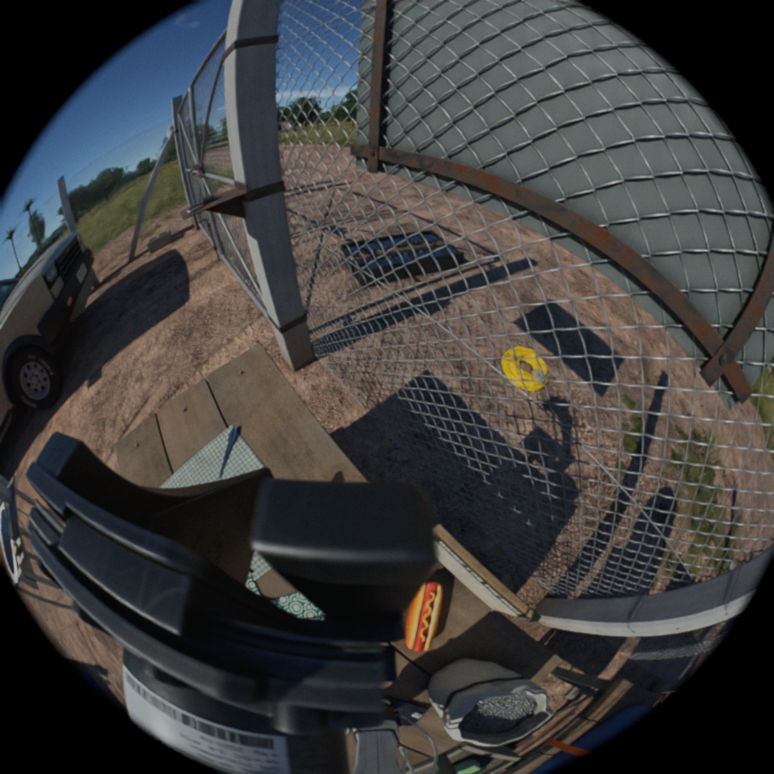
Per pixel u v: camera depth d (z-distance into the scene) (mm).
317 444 612
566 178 251
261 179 743
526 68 152
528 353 1724
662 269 208
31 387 919
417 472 1282
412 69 262
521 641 342
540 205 299
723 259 107
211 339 1735
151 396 1426
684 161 82
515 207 346
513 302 2113
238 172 703
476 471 1288
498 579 292
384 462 1306
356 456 1317
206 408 644
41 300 773
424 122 340
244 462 569
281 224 937
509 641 347
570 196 263
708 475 1070
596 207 244
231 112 493
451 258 2234
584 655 598
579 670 535
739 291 98
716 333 154
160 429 603
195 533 65
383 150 435
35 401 973
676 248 173
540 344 1839
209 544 71
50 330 951
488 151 311
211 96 649
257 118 545
